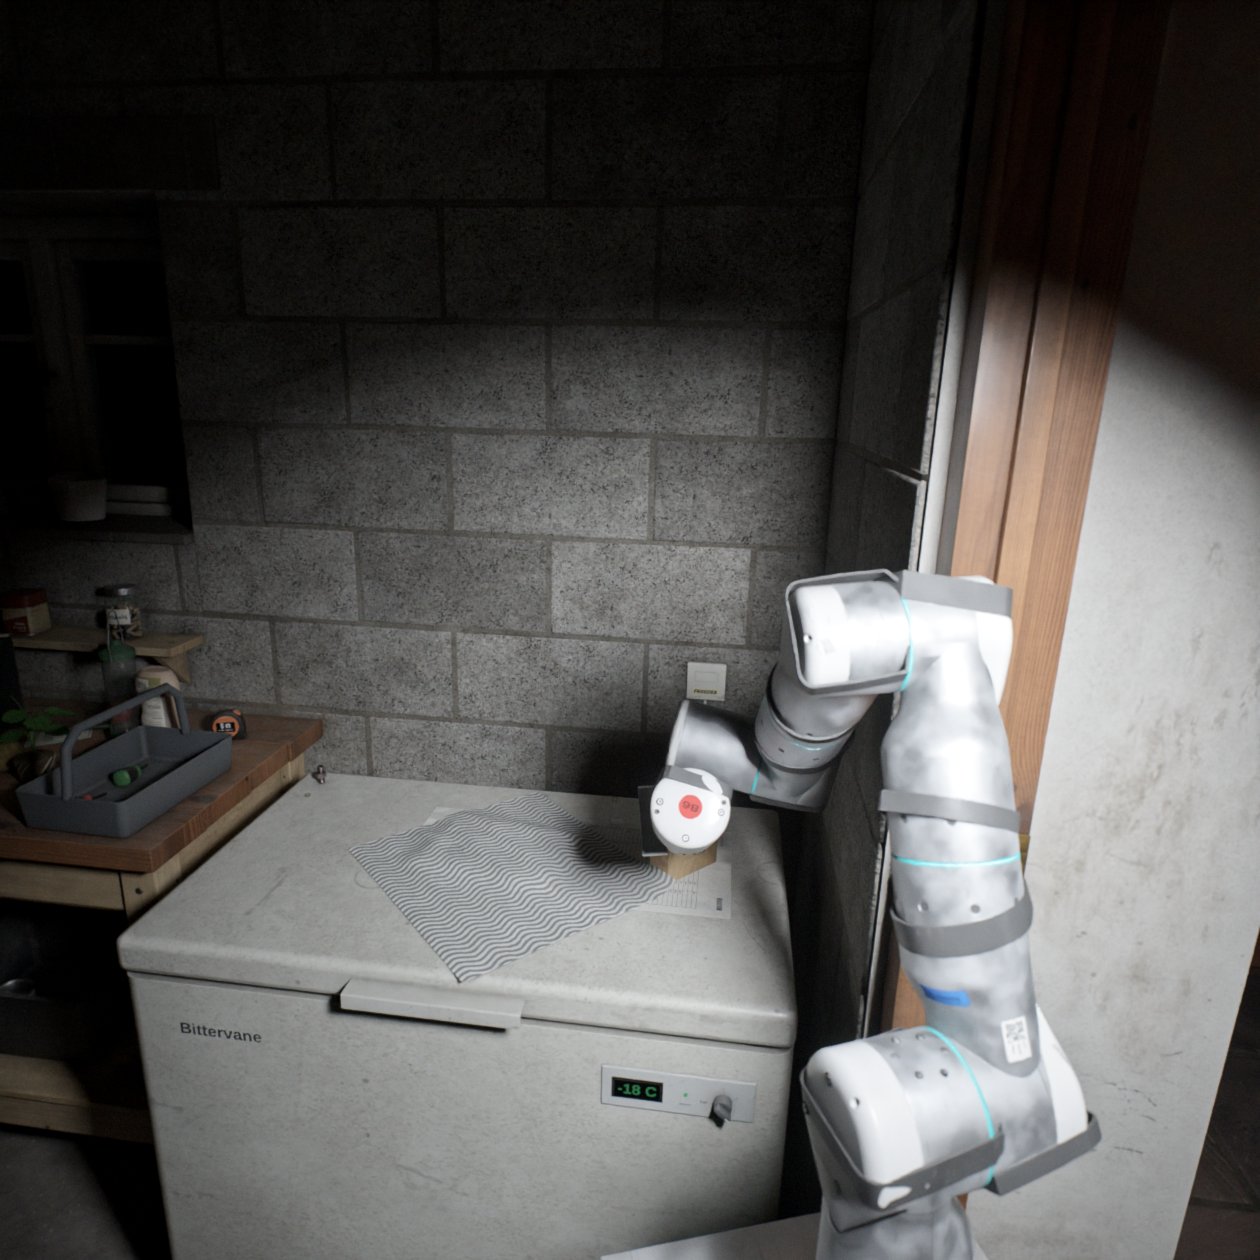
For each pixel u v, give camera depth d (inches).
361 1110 50.19
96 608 80.16
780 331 65.48
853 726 34.22
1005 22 30.96
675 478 69.51
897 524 39.96
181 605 78.85
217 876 55.62
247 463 74.25
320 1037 49.16
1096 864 39.20
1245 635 35.66
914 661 27.71
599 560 72.22
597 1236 50.28
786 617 30.00
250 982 48.67
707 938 50.48
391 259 68.01
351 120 65.69
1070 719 37.60
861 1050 26.57
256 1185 52.98
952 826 26.40
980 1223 45.35
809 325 65.15
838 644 27.41
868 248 55.19
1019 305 31.20
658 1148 47.95
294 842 60.05
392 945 49.12
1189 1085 41.53
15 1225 66.49
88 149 68.83
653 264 65.49
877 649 27.49
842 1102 25.48
